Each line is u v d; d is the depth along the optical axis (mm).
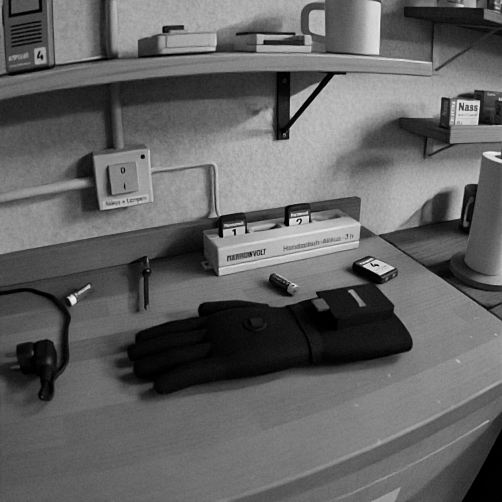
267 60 477
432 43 775
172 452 377
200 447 384
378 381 462
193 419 416
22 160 593
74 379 460
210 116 683
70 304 589
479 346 504
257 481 349
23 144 585
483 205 684
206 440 392
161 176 692
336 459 369
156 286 647
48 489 324
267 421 415
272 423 412
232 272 679
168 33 462
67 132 606
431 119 824
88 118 610
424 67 560
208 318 519
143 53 519
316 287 643
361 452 376
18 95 390
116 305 599
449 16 626
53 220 649
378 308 495
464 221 879
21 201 616
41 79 393
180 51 476
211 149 706
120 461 363
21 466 342
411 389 446
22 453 356
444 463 507
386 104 796
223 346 465
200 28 617
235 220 690
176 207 723
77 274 677
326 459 369
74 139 614
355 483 430
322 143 778
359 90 763
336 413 422
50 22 432
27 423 392
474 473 595
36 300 604
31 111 571
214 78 659
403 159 863
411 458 459
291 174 780
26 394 431
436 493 552
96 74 414
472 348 502
